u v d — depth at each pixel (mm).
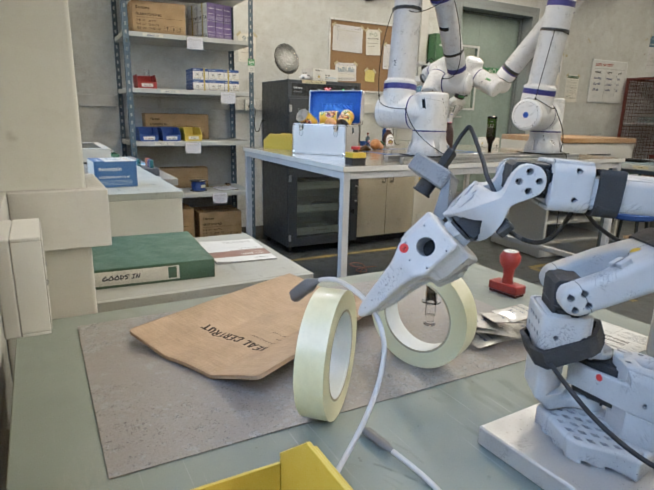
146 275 1061
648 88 6112
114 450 417
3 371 646
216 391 508
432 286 534
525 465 396
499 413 484
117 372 540
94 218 714
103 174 1450
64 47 671
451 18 2450
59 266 730
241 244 1385
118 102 3694
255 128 4268
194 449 420
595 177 369
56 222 693
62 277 736
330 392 435
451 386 530
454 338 529
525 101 2612
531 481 394
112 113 3737
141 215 1408
